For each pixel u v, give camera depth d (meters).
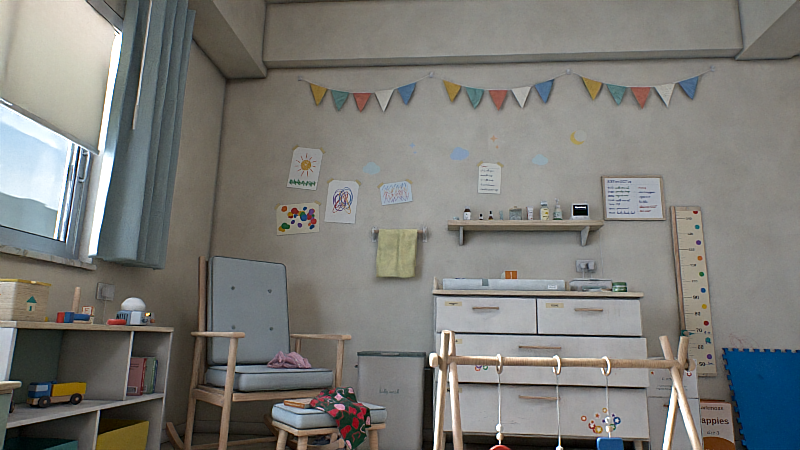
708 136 3.405
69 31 2.250
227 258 2.908
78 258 2.379
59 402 2.002
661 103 3.478
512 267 3.342
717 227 3.282
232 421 3.297
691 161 3.381
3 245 1.868
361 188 3.539
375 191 3.526
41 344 2.052
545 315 2.768
